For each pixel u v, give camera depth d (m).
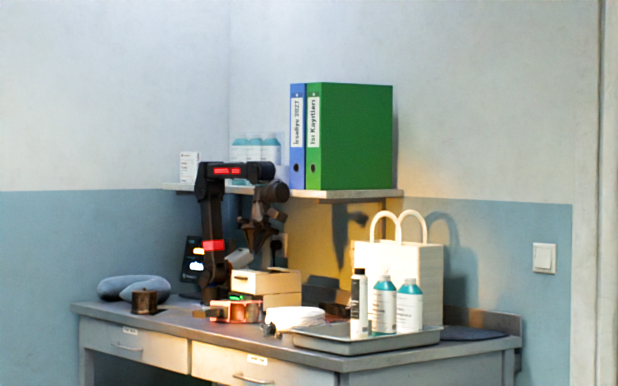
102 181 4.206
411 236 3.792
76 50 4.129
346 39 4.015
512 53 3.464
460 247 3.631
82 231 4.162
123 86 4.247
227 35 4.516
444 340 3.335
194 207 4.446
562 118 3.330
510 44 3.469
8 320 4.002
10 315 4.006
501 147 3.502
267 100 4.351
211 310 3.598
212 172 3.891
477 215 3.576
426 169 3.738
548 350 3.379
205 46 4.456
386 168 3.803
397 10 3.826
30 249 4.043
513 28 3.460
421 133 3.752
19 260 4.020
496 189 3.519
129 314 3.824
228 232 4.545
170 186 4.268
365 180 3.752
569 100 3.310
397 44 3.828
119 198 4.249
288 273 3.875
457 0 3.626
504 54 3.487
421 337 3.221
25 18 4.008
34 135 4.041
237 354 3.384
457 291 3.643
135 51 4.273
